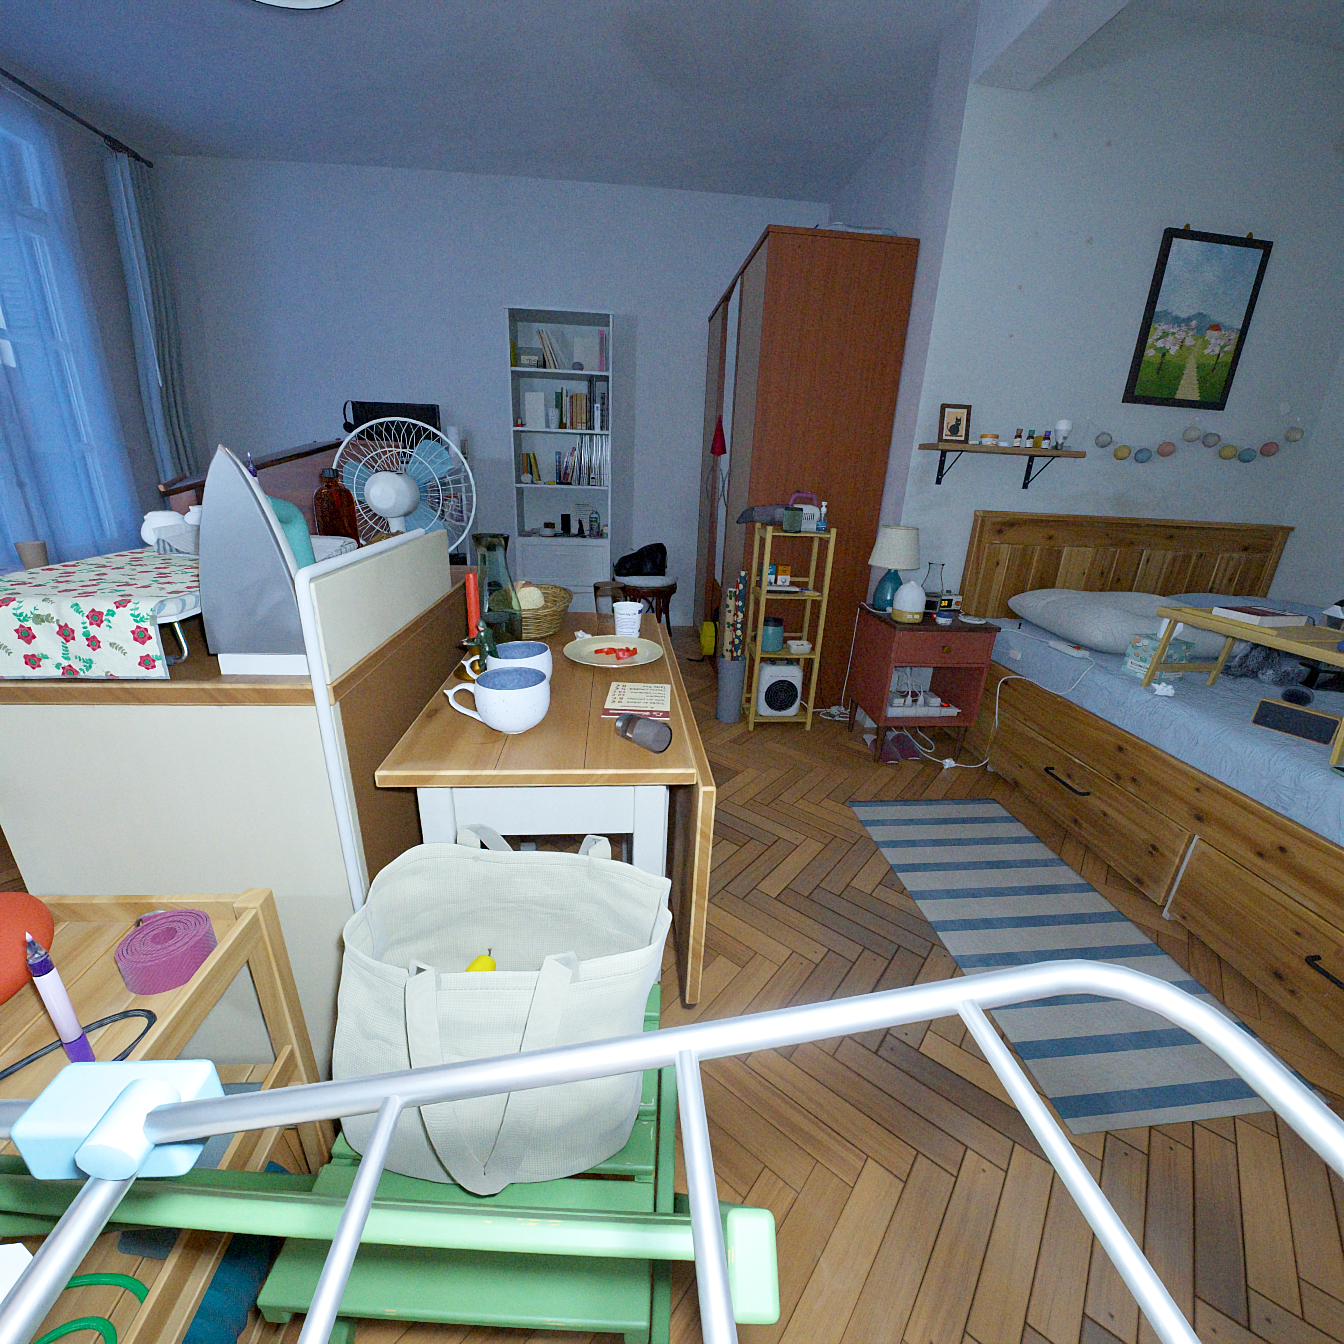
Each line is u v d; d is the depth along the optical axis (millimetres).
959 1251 847
